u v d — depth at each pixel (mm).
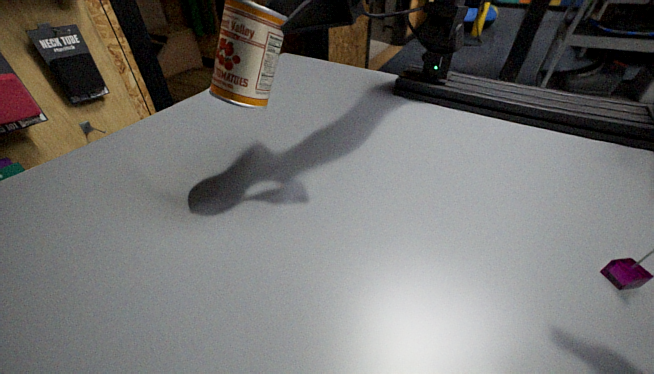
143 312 320
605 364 290
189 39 2787
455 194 468
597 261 377
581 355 295
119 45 898
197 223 416
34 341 300
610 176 507
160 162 522
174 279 350
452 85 694
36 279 350
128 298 332
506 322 316
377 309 325
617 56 1953
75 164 514
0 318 318
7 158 733
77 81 786
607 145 579
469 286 347
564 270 366
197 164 519
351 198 458
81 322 313
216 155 540
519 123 643
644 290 349
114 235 398
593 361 291
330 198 458
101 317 316
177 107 680
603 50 2086
